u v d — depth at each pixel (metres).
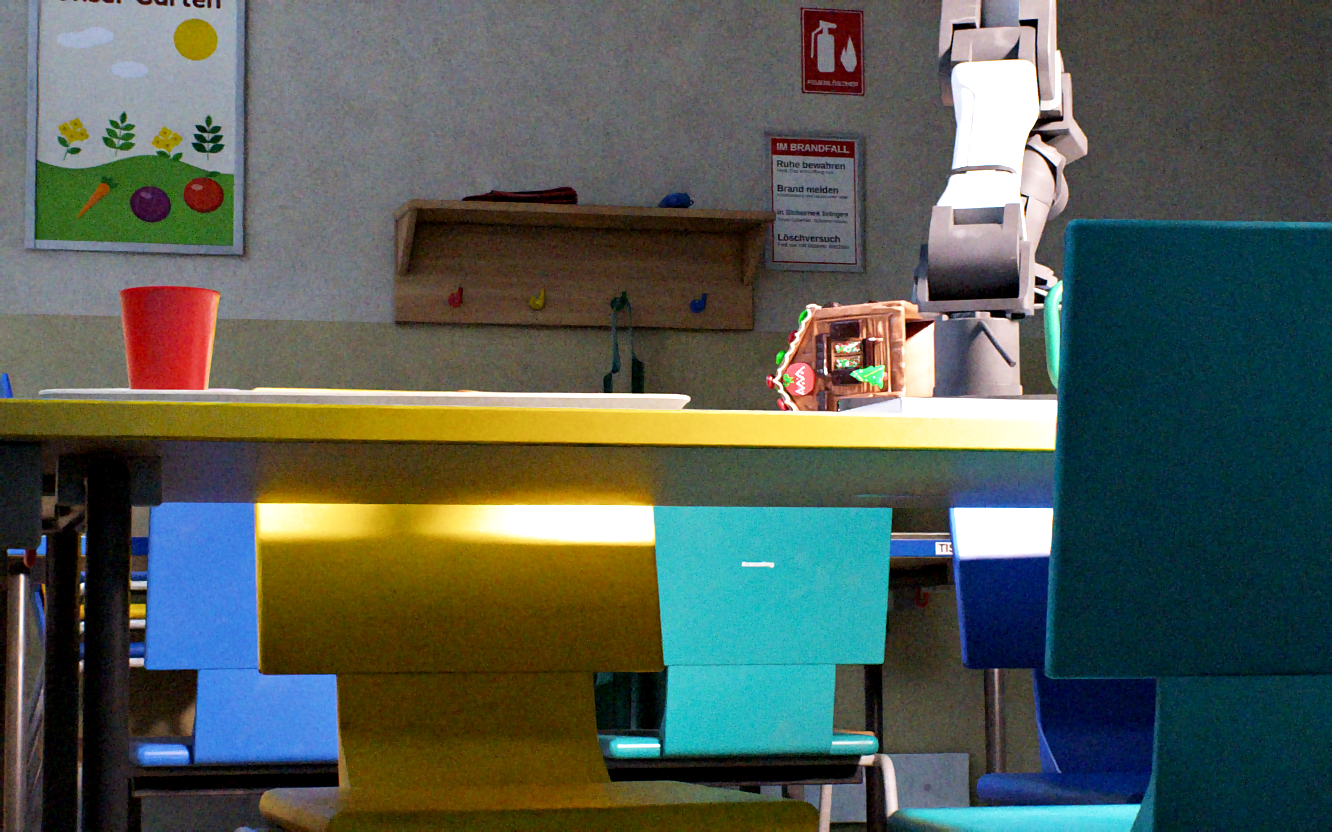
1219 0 6.441
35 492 1.717
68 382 5.683
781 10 6.163
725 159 6.093
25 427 1.700
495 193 5.760
